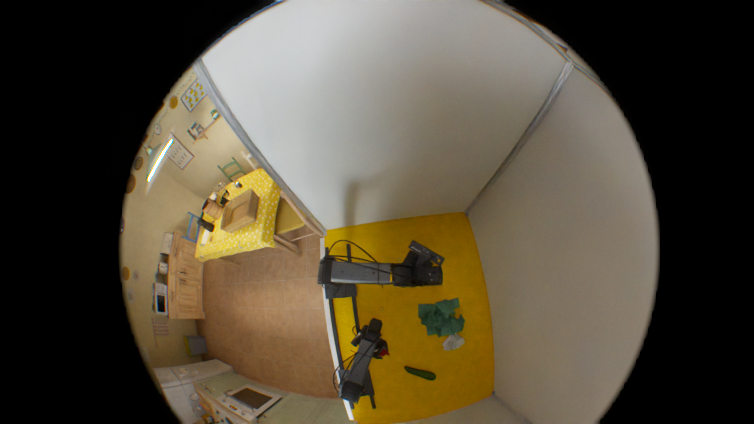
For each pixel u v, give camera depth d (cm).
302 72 16.7
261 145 31.4
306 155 41.9
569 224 29.4
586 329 19.4
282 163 41.4
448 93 27.2
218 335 130.9
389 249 94.7
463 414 58.3
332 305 84.1
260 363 127.9
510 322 64.0
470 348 77.9
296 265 163.7
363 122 35.4
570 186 25.7
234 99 13.7
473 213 93.2
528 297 52.2
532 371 40.6
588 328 18.6
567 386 17.5
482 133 40.1
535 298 47.8
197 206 156.3
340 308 85.4
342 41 12.0
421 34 11.4
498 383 64.6
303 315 148.9
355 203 75.9
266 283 157.2
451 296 87.1
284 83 17.5
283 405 84.7
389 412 66.5
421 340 80.5
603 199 13.9
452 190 75.5
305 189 57.7
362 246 95.3
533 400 31.8
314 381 127.7
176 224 103.5
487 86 22.6
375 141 42.9
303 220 121.5
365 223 99.3
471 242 95.9
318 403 102.8
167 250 75.6
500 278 73.6
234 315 143.1
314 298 154.2
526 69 11.9
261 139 29.6
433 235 97.1
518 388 45.8
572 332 25.4
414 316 84.3
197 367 62.2
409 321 83.6
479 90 24.5
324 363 134.9
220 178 155.3
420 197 79.3
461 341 75.7
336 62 16.9
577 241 26.8
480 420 47.2
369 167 54.0
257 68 10.0
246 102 16.7
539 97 18.8
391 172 58.5
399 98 29.2
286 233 174.3
